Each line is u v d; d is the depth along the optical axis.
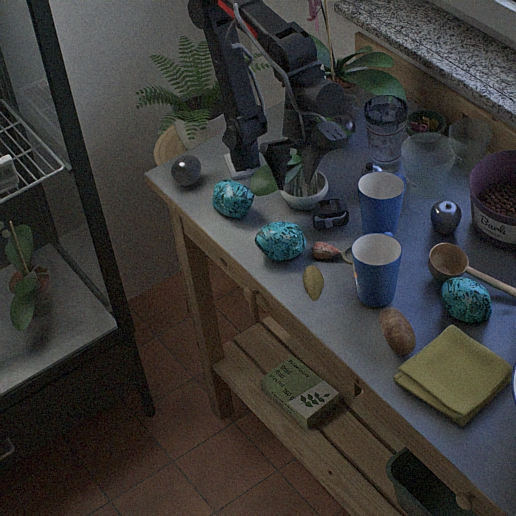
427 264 1.867
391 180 1.901
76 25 2.389
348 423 2.376
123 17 2.462
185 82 2.473
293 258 1.909
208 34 1.898
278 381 2.428
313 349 1.902
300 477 2.559
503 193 1.951
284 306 1.827
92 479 2.606
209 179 2.093
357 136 2.151
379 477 2.262
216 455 2.629
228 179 1.989
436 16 2.201
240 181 2.079
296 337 1.945
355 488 2.247
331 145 1.713
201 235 2.011
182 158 2.055
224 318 2.968
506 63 2.053
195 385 2.801
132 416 2.742
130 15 2.471
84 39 2.426
